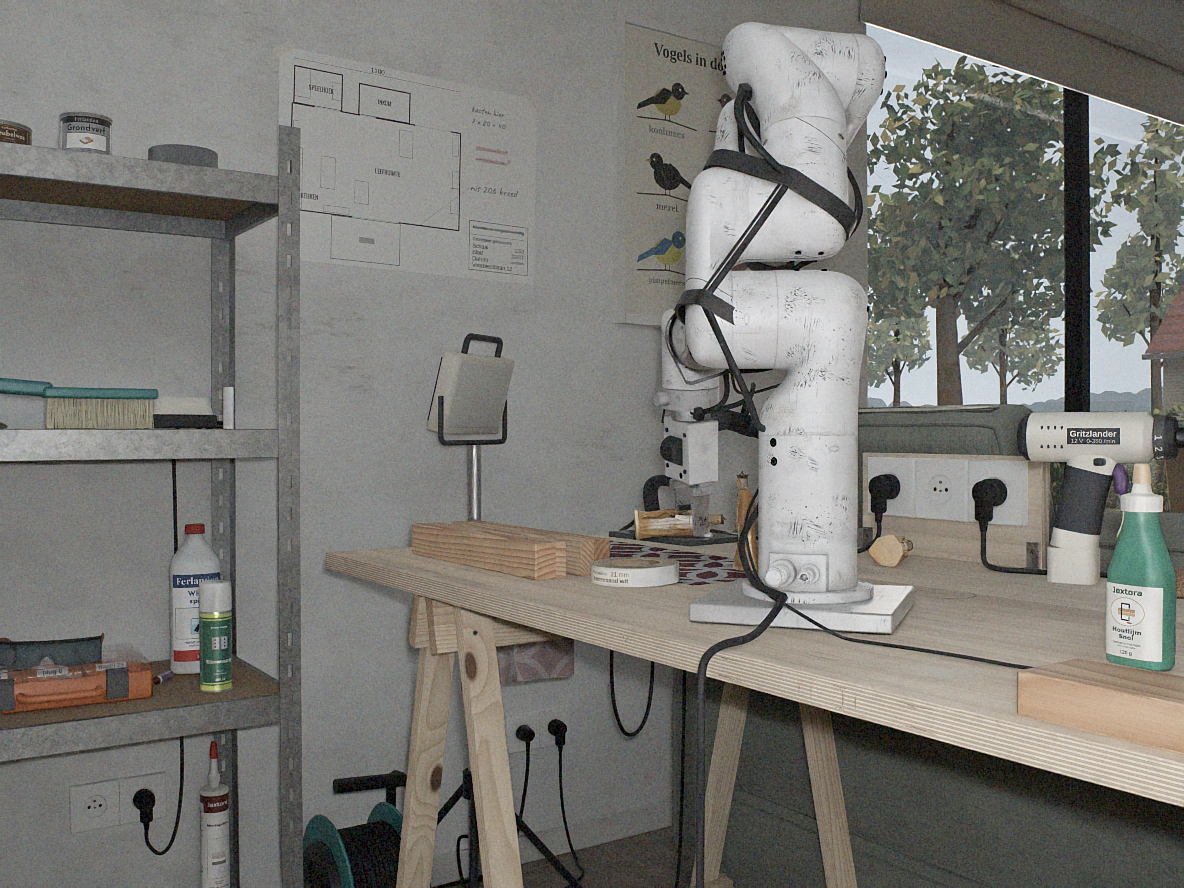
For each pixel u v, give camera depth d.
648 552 1.595
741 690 1.799
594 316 2.580
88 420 1.608
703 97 2.746
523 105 2.465
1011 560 1.431
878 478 1.563
